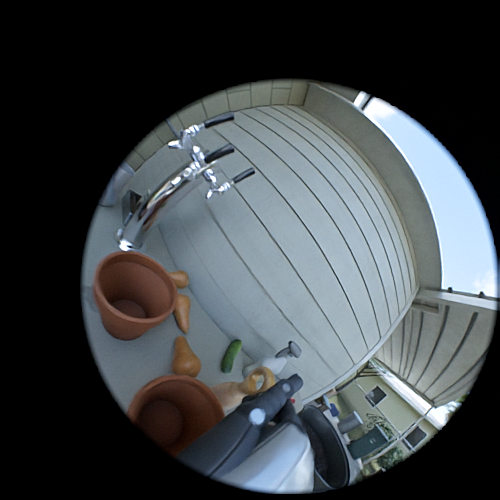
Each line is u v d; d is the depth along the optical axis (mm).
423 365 829
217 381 199
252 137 274
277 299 426
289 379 105
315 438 168
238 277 390
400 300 622
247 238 375
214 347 283
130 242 105
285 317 450
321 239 429
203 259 348
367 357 613
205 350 242
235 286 390
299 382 105
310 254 432
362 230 464
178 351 142
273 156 328
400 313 648
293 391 88
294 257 418
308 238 423
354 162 406
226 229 351
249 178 332
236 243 368
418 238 525
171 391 67
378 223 487
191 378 90
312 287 448
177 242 311
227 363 251
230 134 235
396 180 389
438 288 498
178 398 74
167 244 296
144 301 120
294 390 93
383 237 505
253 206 357
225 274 377
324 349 512
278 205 379
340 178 408
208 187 298
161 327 152
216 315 387
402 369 1368
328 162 381
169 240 297
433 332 633
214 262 361
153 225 144
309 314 466
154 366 87
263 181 349
